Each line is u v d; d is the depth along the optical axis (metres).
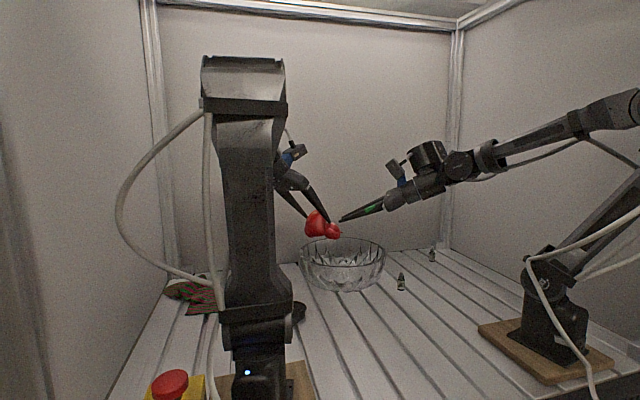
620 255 0.578
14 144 0.252
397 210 1.009
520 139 0.511
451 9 2.878
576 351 0.452
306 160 0.900
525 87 0.751
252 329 0.365
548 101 0.697
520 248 0.789
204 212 0.300
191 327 0.614
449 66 0.970
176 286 0.784
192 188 0.829
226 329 0.359
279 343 0.383
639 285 0.552
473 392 0.452
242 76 0.300
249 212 0.317
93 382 0.416
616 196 0.429
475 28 0.897
